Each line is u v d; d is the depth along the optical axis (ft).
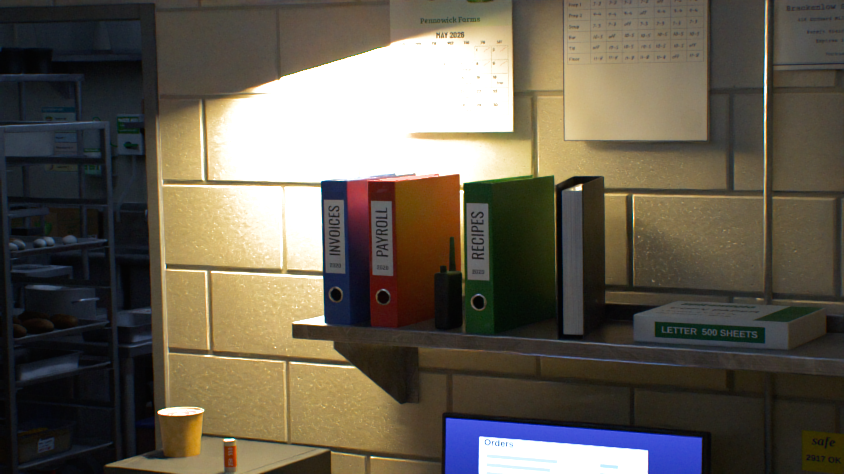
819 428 11.405
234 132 13.381
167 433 13.004
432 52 12.447
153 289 13.860
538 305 11.906
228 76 13.352
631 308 11.874
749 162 11.450
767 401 11.449
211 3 13.359
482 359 12.546
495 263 11.353
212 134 13.481
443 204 12.204
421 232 11.949
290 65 13.075
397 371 12.719
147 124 13.724
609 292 12.016
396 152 12.712
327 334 11.933
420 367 12.811
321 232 13.094
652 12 11.626
